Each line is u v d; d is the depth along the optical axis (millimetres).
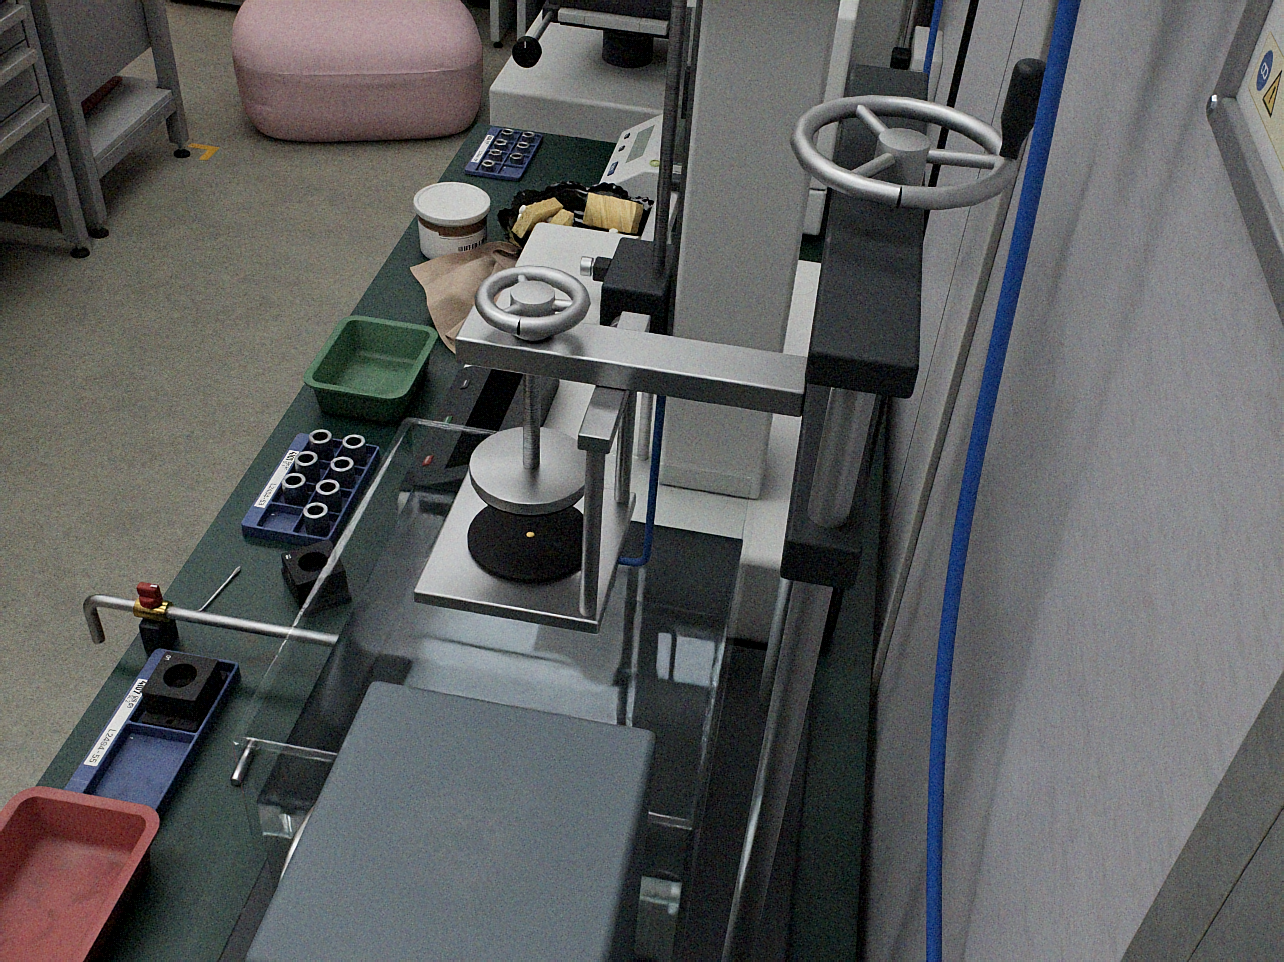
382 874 618
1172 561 442
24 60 2791
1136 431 512
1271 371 382
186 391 2817
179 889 1048
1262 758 336
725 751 1149
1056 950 507
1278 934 312
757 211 1063
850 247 661
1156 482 475
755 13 963
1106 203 633
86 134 3122
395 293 1738
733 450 1223
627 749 683
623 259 1163
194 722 1161
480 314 789
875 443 1120
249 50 3560
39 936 1007
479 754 675
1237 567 383
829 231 674
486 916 604
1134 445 512
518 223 1783
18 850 1045
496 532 928
